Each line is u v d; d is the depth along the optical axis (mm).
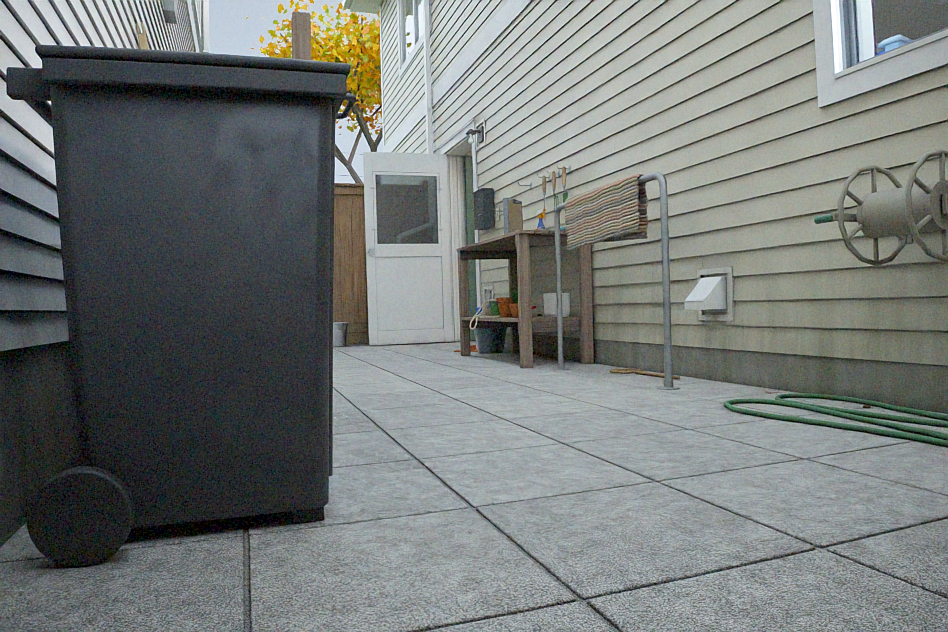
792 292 2709
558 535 1138
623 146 3885
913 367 2204
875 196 2065
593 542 1098
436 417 2407
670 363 2957
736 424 2075
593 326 4321
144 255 1114
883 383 2318
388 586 947
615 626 813
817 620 790
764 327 2877
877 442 1734
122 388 1112
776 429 1970
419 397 2955
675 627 795
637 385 3127
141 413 1124
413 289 7168
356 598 909
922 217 1901
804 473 1466
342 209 7515
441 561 1037
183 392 1145
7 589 940
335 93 1185
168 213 1123
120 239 1100
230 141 1150
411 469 1642
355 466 1689
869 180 2340
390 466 1679
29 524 1002
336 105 1248
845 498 1269
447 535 1157
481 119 6186
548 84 4792
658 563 997
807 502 1257
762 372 2895
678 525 1164
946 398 2092
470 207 7344
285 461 1207
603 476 1516
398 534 1169
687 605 852
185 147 1127
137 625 832
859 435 1832
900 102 2206
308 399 1216
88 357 1092
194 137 1131
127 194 1100
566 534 1142
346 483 1524
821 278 2569
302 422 1214
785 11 2667
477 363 4597
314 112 1195
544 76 4867
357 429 2211
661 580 938
